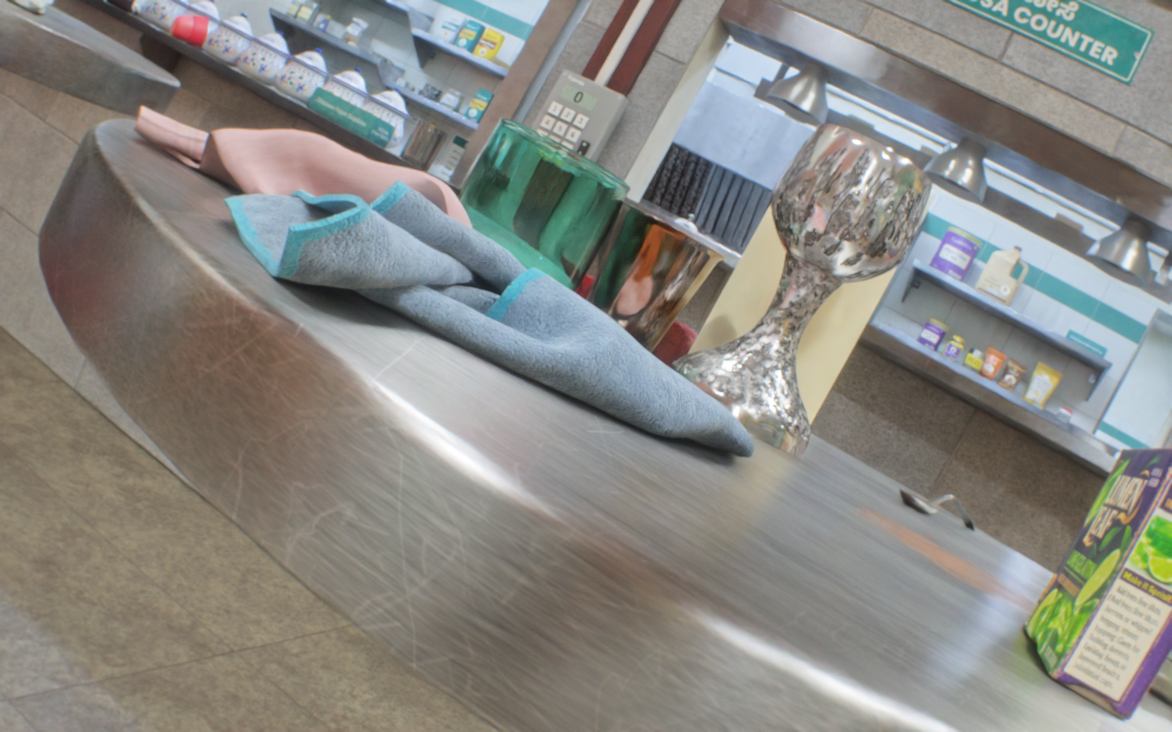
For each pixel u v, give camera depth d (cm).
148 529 238.0
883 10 232.4
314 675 217.5
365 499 19.9
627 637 18.2
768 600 20.1
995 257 480.7
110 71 82.0
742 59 509.8
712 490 29.8
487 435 21.3
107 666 177.0
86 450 258.8
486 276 33.4
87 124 300.4
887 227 54.0
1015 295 479.5
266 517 20.8
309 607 247.6
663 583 18.2
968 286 474.1
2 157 311.3
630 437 31.4
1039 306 489.7
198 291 23.0
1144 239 216.7
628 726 18.1
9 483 218.0
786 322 56.6
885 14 232.1
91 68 79.7
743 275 65.7
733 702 17.8
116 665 179.0
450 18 580.9
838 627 20.9
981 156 229.5
